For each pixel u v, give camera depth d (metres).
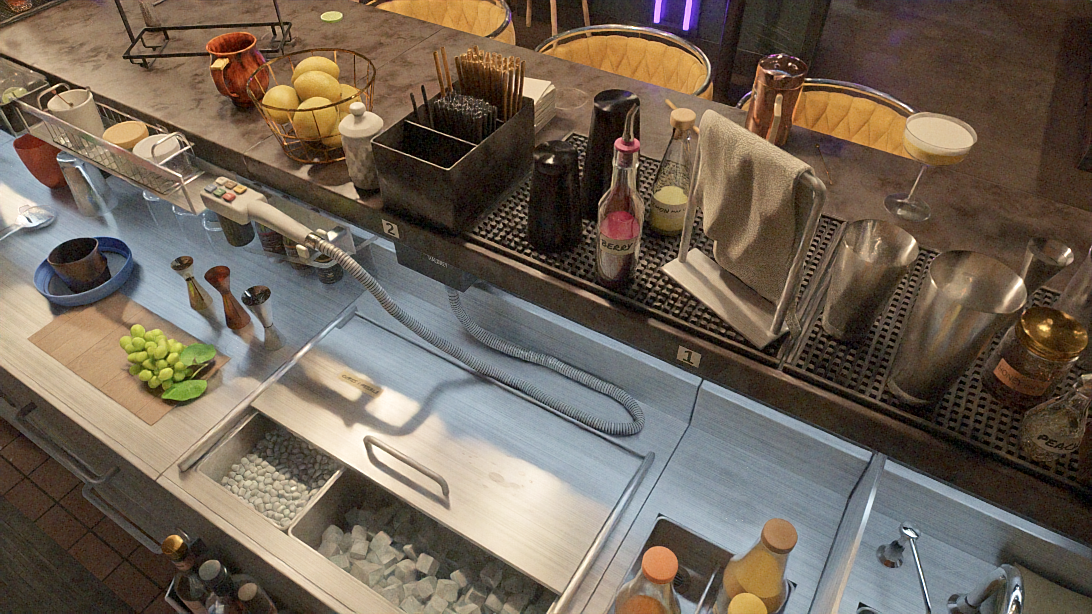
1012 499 0.761
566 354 1.211
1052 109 3.340
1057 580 0.931
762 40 3.401
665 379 1.110
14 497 1.922
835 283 0.827
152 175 1.266
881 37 3.869
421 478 1.062
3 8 1.597
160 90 1.332
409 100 1.294
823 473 1.050
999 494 0.767
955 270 0.742
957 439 0.770
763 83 1.113
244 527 1.026
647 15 3.631
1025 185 2.910
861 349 0.867
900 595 0.951
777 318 0.850
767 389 0.860
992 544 0.954
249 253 1.448
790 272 0.800
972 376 0.832
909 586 0.960
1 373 1.296
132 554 1.809
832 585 0.848
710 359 0.881
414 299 1.353
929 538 1.008
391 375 1.200
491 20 1.892
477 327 1.246
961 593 0.945
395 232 1.078
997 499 0.773
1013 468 0.752
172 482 1.080
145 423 1.155
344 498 1.124
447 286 1.172
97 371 1.230
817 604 0.903
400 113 1.264
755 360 0.860
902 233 0.805
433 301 1.334
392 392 1.175
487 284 1.237
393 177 1.015
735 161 0.779
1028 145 3.121
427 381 1.191
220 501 1.056
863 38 3.859
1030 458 0.755
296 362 1.221
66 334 1.291
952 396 0.816
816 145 1.172
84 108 1.284
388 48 1.442
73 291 1.349
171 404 1.179
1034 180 2.935
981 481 0.769
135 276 1.402
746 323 0.882
